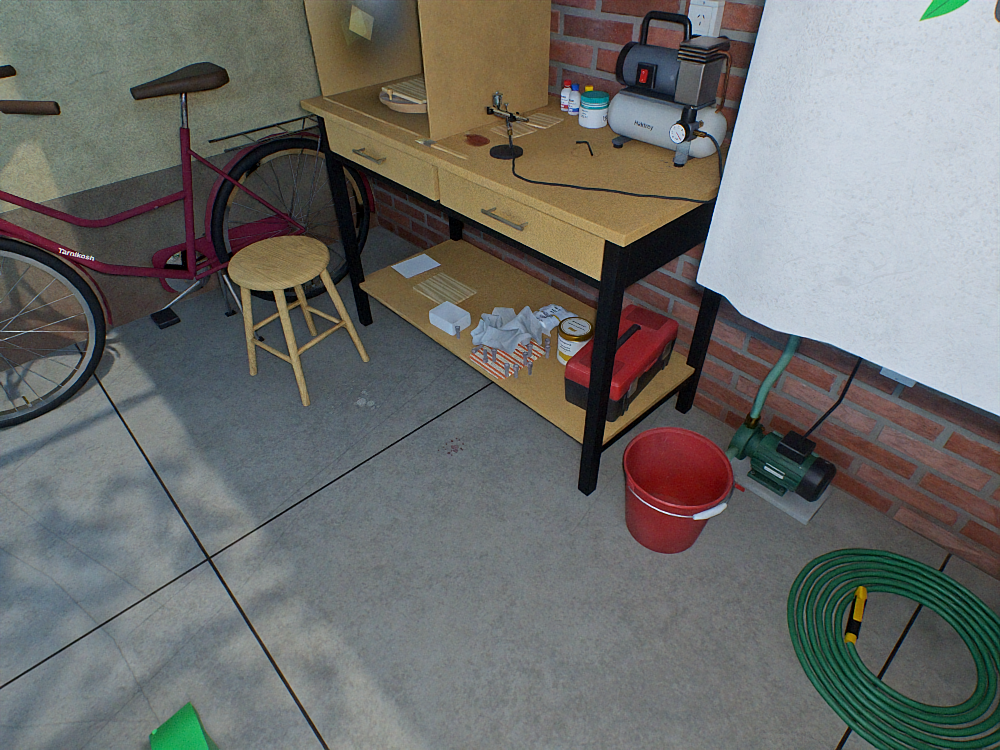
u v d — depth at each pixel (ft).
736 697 4.270
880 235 1.799
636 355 5.460
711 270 2.345
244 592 4.976
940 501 4.973
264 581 5.050
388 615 4.796
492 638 4.635
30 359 7.442
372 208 8.430
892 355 1.920
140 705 4.312
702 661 4.468
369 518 5.521
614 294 4.162
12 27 5.927
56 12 6.095
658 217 3.898
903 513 5.266
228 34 7.240
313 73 8.158
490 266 7.702
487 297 7.144
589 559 5.146
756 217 2.066
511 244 4.768
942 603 4.723
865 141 1.695
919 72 1.542
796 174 1.865
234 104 7.658
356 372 7.142
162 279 7.028
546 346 6.165
